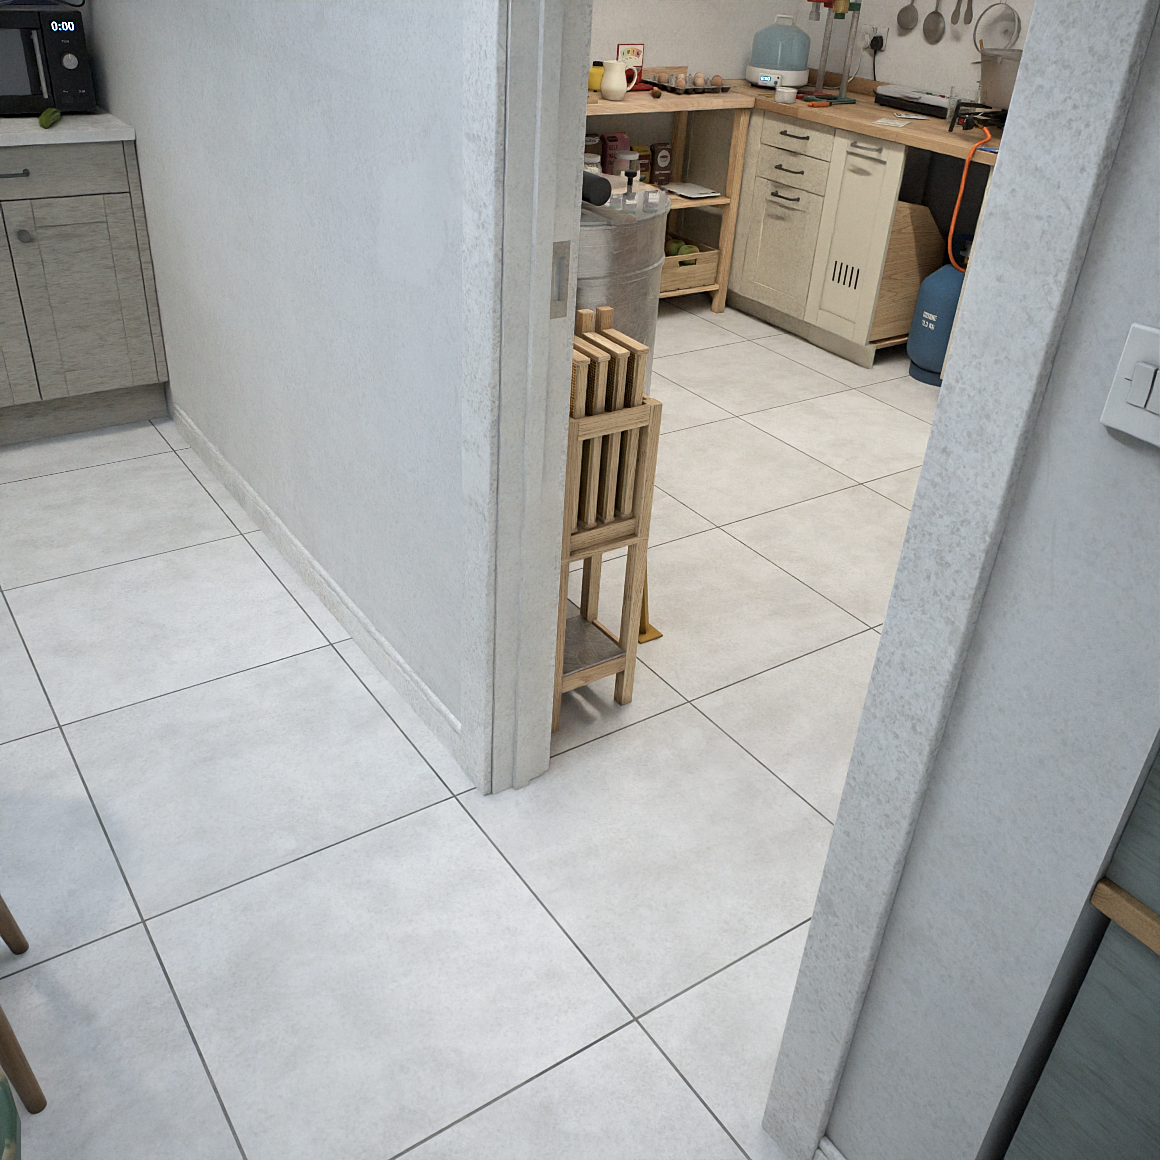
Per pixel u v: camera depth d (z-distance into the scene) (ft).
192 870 6.443
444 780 7.230
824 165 13.995
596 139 14.751
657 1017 5.776
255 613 8.757
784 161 14.535
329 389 7.714
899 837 3.973
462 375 5.872
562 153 5.237
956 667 3.564
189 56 8.373
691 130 15.858
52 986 5.716
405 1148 5.090
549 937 6.181
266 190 7.745
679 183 15.909
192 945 5.989
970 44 14.111
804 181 14.337
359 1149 5.073
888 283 13.952
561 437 6.058
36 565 9.168
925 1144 4.387
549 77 4.972
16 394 10.650
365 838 6.744
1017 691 3.445
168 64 8.842
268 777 7.154
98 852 6.518
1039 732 3.415
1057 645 3.280
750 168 15.077
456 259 5.725
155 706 7.699
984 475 3.271
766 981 6.013
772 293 15.336
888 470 11.791
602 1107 5.323
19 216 9.961
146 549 9.491
